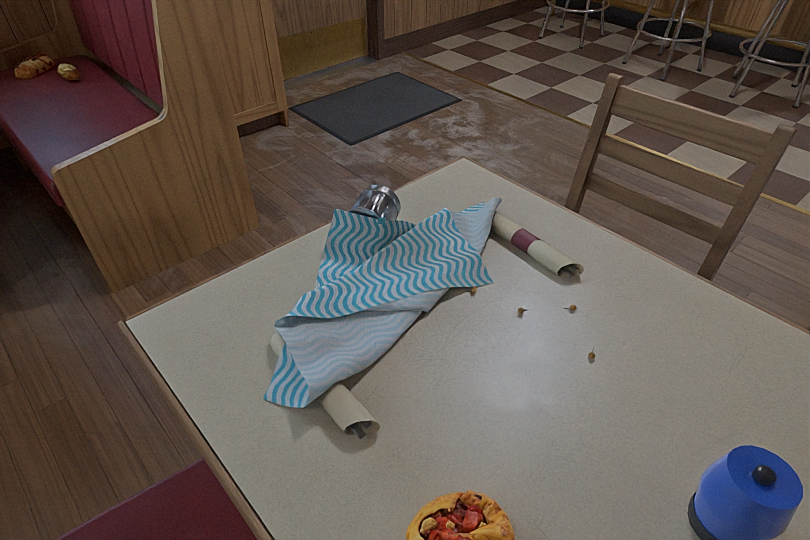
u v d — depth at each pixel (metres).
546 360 0.744
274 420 0.670
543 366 0.736
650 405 0.690
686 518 0.583
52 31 2.364
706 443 0.650
